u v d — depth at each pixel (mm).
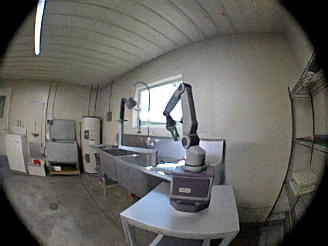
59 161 1995
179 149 1472
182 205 498
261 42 761
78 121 2946
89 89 3181
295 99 543
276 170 680
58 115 2458
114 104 2739
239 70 1049
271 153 770
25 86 1381
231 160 1085
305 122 422
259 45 797
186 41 1435
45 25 406
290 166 535
